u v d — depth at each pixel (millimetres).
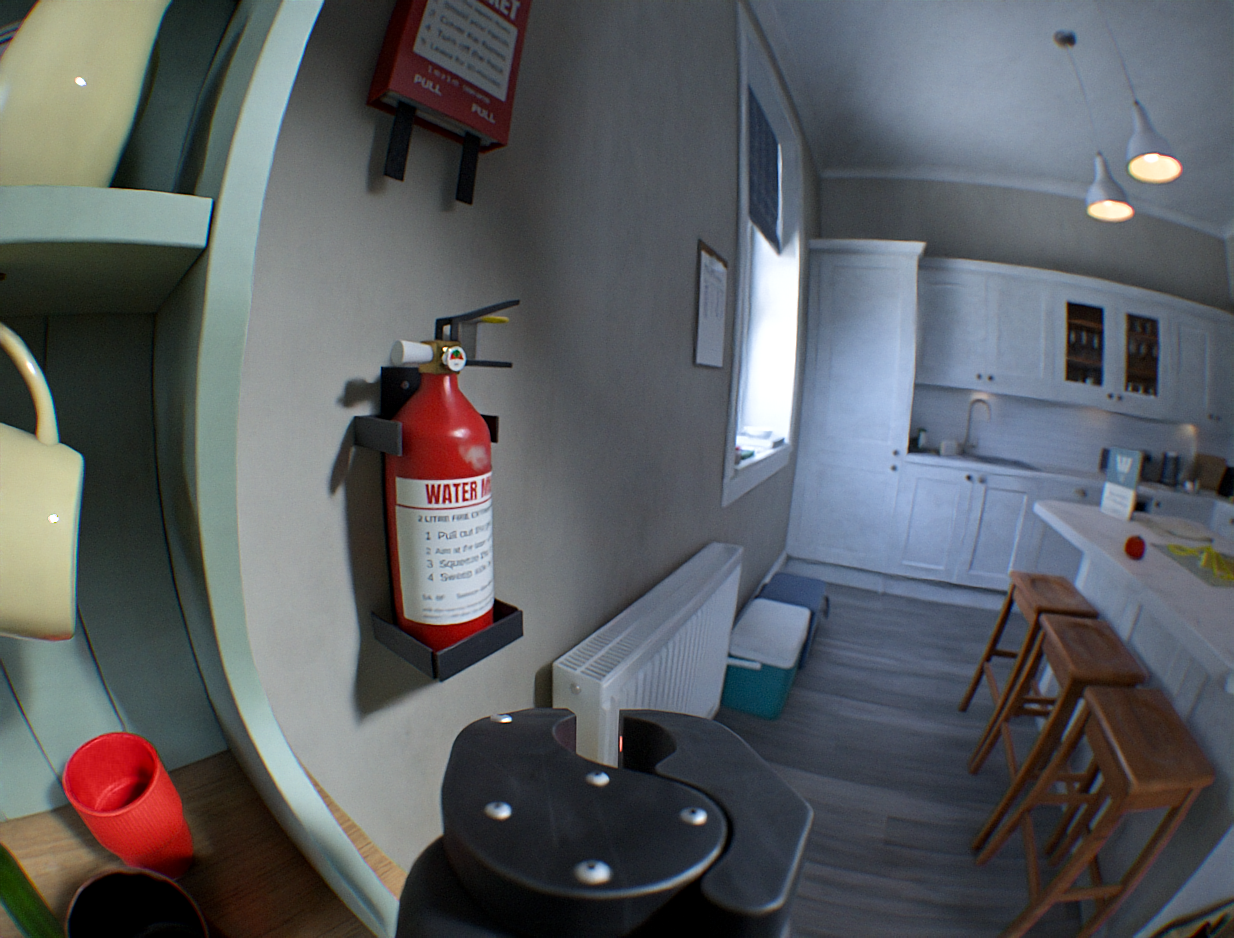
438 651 408
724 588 1239
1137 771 357
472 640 444
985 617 2257
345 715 435
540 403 698
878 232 3005
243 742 201
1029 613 1149
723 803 67
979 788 1040
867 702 1636
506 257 593
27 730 103
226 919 123
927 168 2679
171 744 228
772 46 1729
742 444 2205
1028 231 2408
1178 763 308
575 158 680
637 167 846
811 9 1448
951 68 1547
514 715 125
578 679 713
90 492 192
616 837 56
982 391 2757
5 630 55
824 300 2718
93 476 194
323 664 414
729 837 61
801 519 2928
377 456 467
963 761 1190
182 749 237
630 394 932
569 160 668
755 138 1869
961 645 1989
